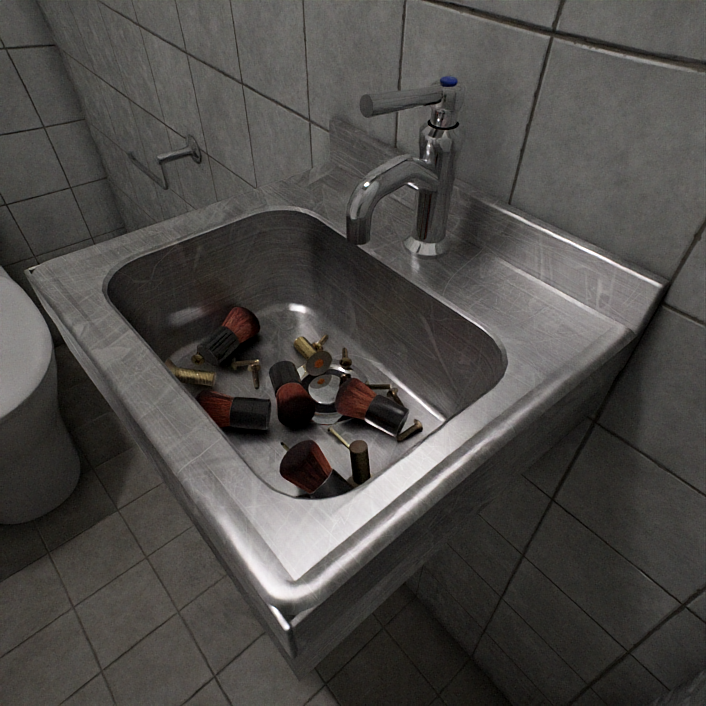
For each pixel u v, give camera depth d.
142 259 0.506
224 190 0.934
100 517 1.257
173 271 0.533
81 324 0.430
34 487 1.183
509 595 0.825
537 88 0.416
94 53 1.097
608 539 0.594
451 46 0.457
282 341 0.600
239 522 0.313
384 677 1.037
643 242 0.408
